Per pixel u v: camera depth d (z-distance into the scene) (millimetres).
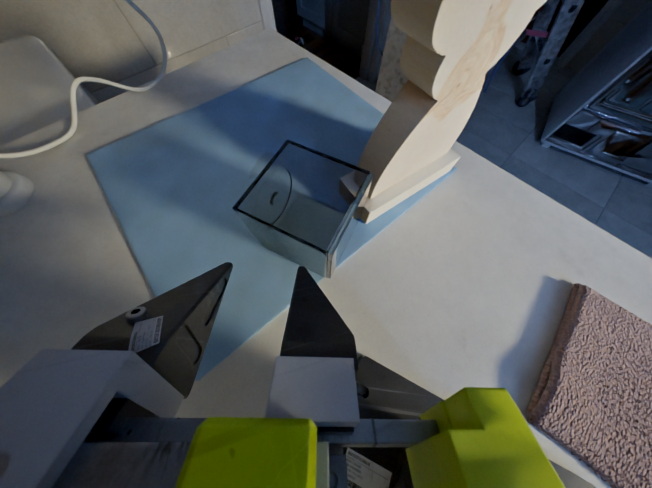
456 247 221
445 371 176
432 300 199
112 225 227
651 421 157
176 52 773
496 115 1574
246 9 834
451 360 179
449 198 245
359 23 1630
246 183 246
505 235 227
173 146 268
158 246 213
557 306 198
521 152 1426
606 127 1204
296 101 306
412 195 242
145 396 60
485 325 190
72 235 222
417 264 213
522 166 1377
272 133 279
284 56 359
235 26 844
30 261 210
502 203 243
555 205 243
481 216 236
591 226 232
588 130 1253
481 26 105
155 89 320
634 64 1009
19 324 187
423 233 227
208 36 806
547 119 1498
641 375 169
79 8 579
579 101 1234
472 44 112
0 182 221
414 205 241
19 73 421
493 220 234
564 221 235
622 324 182
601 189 1308
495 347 183
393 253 217
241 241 217
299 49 368
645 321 183
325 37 1987
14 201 228
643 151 1205
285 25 2072
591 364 170
